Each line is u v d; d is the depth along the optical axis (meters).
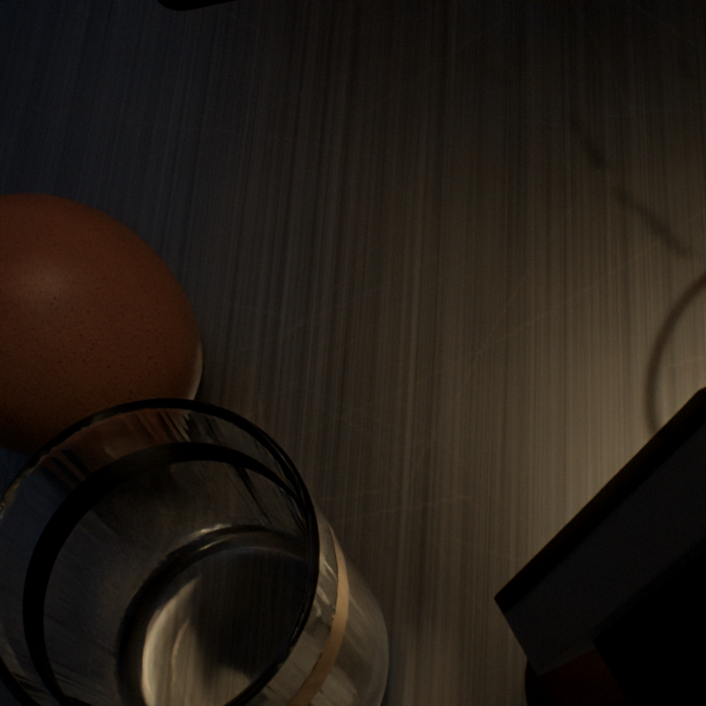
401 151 0.277
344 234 0.271
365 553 0.241
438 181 0.272
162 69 0.299
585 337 0.250
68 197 0.289
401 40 0.289
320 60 0.291
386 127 0.280
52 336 0.226
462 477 0.244
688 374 0.243
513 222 0.264
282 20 0.298
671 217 0.258
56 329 0.226
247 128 0.287
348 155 0.279
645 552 0.088
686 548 0.084
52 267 0.229
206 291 0.271
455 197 0.269
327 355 0.260
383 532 0.242
